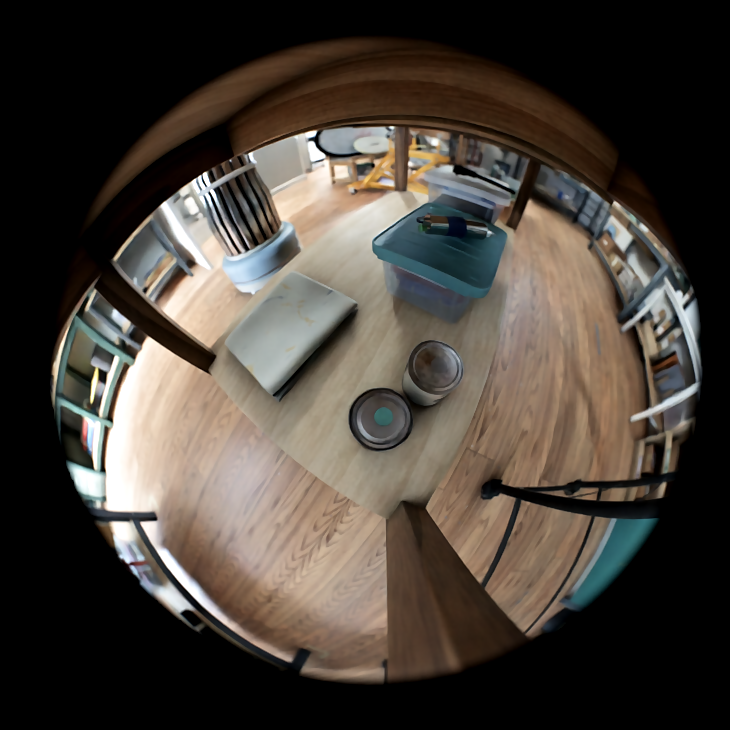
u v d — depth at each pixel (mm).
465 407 410
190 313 940
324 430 403
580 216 1701
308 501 531
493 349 467
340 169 2168
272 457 595
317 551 445
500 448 574
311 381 451
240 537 437
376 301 542
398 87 63
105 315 510
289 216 1358
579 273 1019
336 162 1417
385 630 231
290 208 1456
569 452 516
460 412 406
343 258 635
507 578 310
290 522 492
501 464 549
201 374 743
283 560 413
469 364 453
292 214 1372
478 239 413
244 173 431
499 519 458
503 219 1291
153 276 811
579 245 1305
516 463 542
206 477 537
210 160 167
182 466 542
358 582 383
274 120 127
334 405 426
